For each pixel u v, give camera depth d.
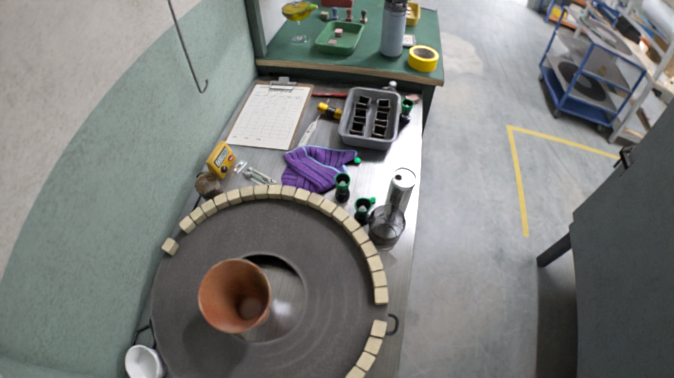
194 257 0.655
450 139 1.986
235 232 0.694
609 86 2.272
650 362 0.488
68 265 0.392
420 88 1.063
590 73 1.691
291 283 0.686
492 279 1.458
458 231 1.615
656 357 0.471
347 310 0.602
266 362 0.536
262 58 1.062
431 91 1.061
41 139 0.311
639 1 1.399
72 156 0.389
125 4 0.414
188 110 0.741
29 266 0.296
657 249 0.613
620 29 1.774
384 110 0.958
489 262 1.511
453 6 3.289
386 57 1.045
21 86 0.246
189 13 0.625
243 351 0.546
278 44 1.118
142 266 0.629
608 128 2.171
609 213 0.920
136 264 0.605
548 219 1.650
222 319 0.526
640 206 0.736
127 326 0.563
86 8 0.325
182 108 0.712
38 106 0.291
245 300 0.647
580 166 1.894
